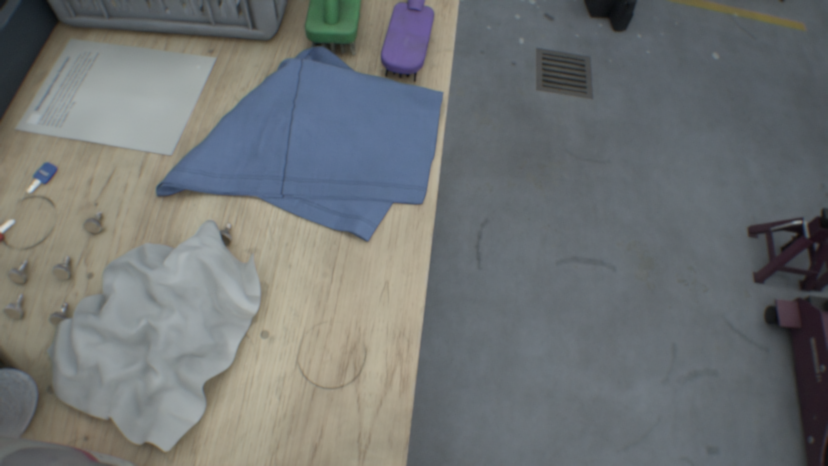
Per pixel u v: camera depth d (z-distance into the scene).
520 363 1.450
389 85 0.653
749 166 1.801
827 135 1.901
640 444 1.373
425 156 0.627
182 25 0.667
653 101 1.892
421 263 0.572
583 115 1.836
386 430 0.496
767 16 2.174
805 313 1.454
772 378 1.472
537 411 1.396
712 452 1.372
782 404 1.440
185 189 0.590
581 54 1.964
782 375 1.478
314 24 0.649
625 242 1.633
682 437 1.386
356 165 0.613
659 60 1.987
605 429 1.385
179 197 0.586
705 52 2.032
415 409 1.379
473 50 1.930
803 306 1.467
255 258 0.561
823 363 1.352
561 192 1.694
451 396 1.400
